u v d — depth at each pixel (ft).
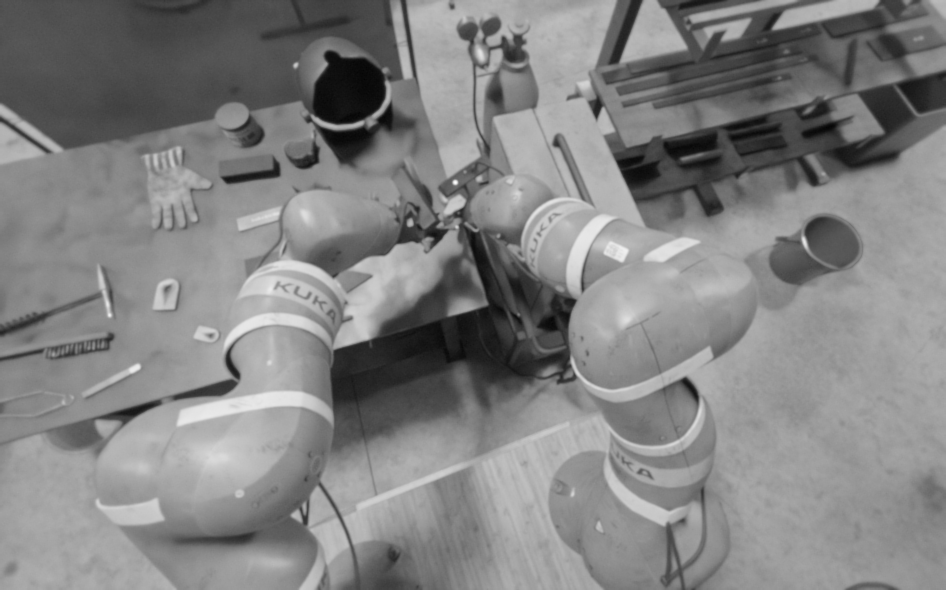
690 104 4.980
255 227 3.710
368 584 2.691
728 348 1.529
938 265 7.097
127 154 3.894
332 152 3.979
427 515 3.355
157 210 3.693
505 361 5.888
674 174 6.231
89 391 3.213
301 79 3.268
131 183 3.802
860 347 6.598
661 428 1.612
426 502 3.384
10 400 3.194
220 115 3.761
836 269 6.038
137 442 1.333
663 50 8.381
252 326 1.642
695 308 1.410
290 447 1.368
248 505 1.295
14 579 5.265
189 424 1.356
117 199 3.748
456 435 5.981
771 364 6.463
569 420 5.633
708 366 6.419
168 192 3.766
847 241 6.367
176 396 5.243
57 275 3.511
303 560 1.660
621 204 3.568
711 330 1.428
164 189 3.767
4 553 5.347
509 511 3.385
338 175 3.903
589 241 1.849
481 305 3.559
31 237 3.608
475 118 4.685
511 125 3.783
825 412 6.264
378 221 2.439
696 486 1.810
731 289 1.455
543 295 3.784
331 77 3.809
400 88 4.241
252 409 1.401
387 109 3.949
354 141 4.025
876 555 5.690
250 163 3.777
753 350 6.522
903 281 6.981
